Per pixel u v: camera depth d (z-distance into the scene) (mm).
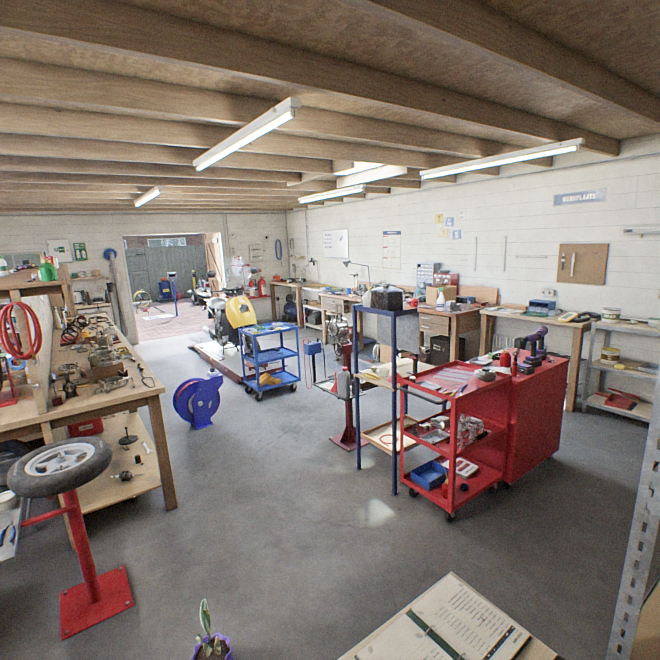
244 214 8138
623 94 2059
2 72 1524
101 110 2192
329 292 6310
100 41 1215
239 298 5141
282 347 4905
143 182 4016
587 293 3941
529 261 4381
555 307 4164
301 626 1800
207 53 1403
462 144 3160
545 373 2632
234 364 5264
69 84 1656
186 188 4834
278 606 1907
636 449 3103
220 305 5580
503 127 2467
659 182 3309
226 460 3243
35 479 1602
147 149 2929
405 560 2152
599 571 2005
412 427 2630
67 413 2174
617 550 2131
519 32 1464
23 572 2156
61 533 2458
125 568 2164
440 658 789
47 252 6316
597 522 2349
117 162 3342
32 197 4441
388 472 2978
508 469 2608
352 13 1364
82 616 1876
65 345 3654
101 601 1957
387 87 1892
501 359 2719
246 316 5069
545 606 1833
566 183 3925
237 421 3950
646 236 3453
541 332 2745
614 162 3555
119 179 3887
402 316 2673
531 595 1896
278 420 3934
